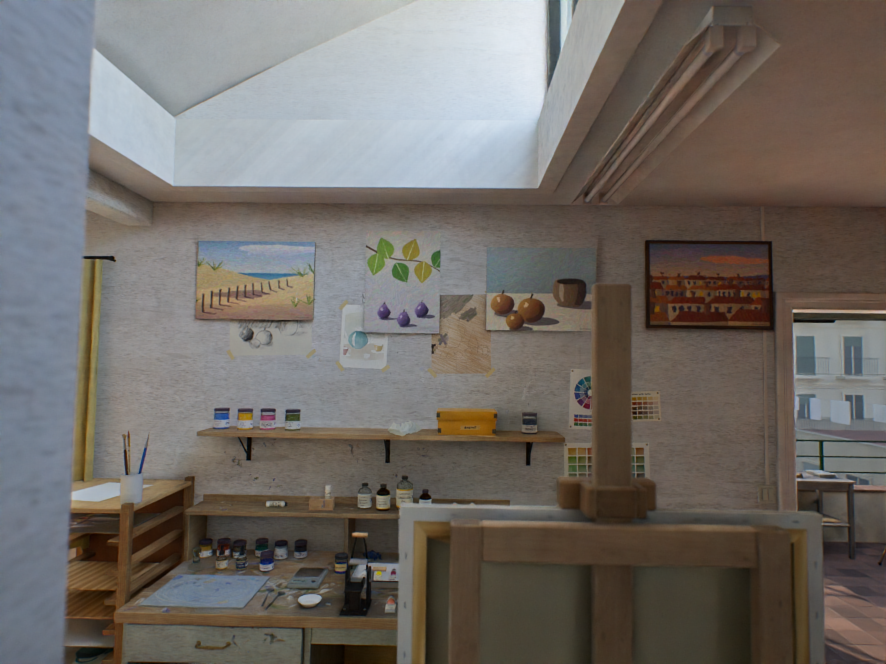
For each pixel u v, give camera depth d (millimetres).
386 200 2769
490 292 2767
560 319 2751
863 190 2509
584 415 2740
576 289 2758
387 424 2763
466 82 2543
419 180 2510
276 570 2448
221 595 2167
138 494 2279
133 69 2221
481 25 2557
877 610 4177
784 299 2733
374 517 2522
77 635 2351
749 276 2734
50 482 450
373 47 2562
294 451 2766
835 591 4521
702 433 2726
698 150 2070
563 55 1913
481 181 2504
